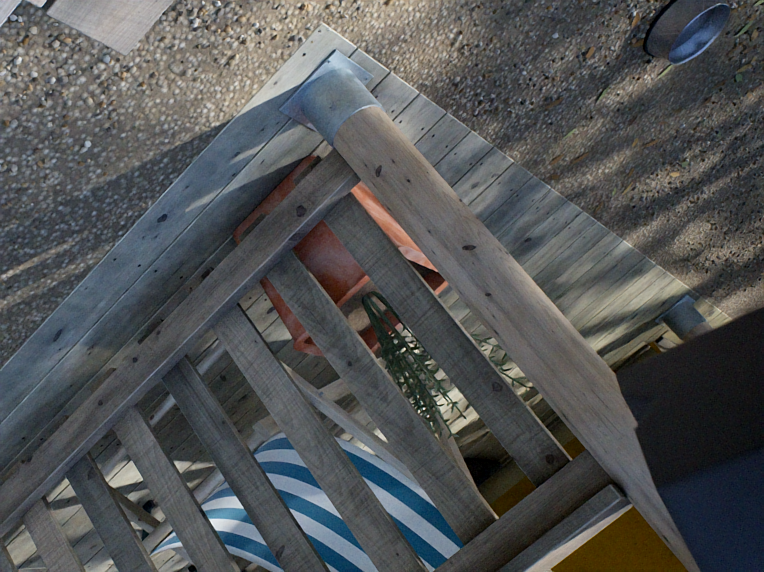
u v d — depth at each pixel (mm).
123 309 2391
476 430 4312
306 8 1941
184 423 2968
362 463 2680
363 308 2335
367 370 2055
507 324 1840
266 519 2132
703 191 3581
